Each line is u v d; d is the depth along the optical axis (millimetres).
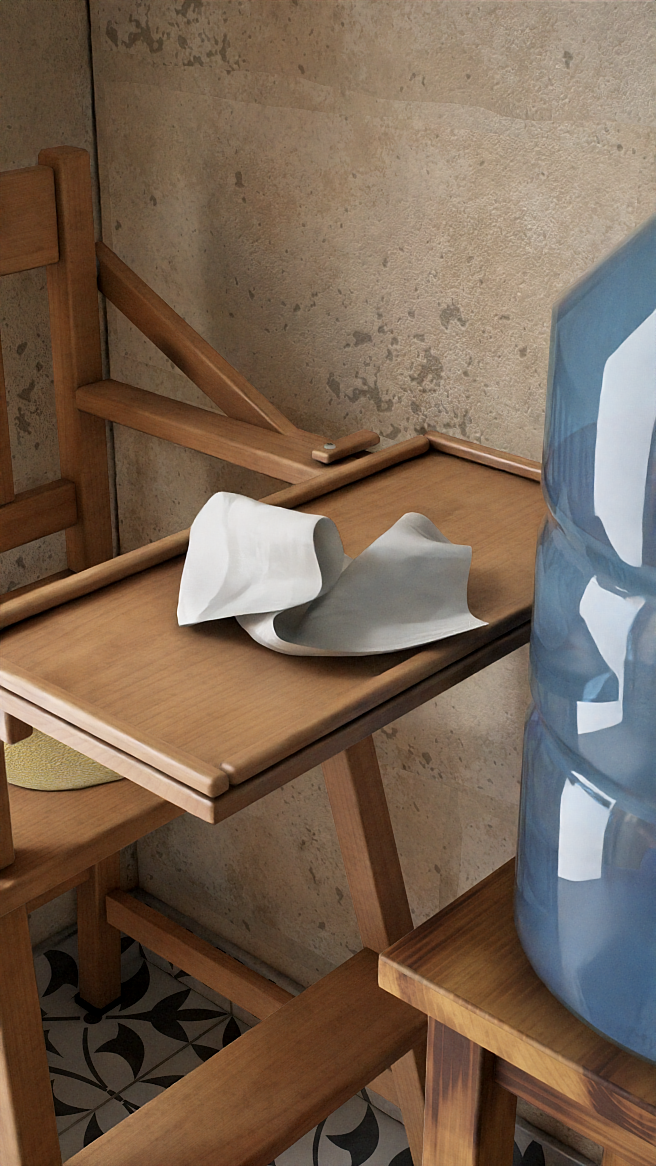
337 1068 1192
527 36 1102
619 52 1059
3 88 1348
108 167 1438
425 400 1272
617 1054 802
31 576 1535
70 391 1319
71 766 1110
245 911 1664
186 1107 1156
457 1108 901
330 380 1335
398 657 867
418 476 1103
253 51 1276
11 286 1416
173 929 1567
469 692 1342
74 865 1032
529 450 1217
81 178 1253
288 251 1320
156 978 1774
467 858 1409
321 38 1225
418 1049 1342
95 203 1460
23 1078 1039
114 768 784
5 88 1350
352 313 1294
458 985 849
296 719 808
